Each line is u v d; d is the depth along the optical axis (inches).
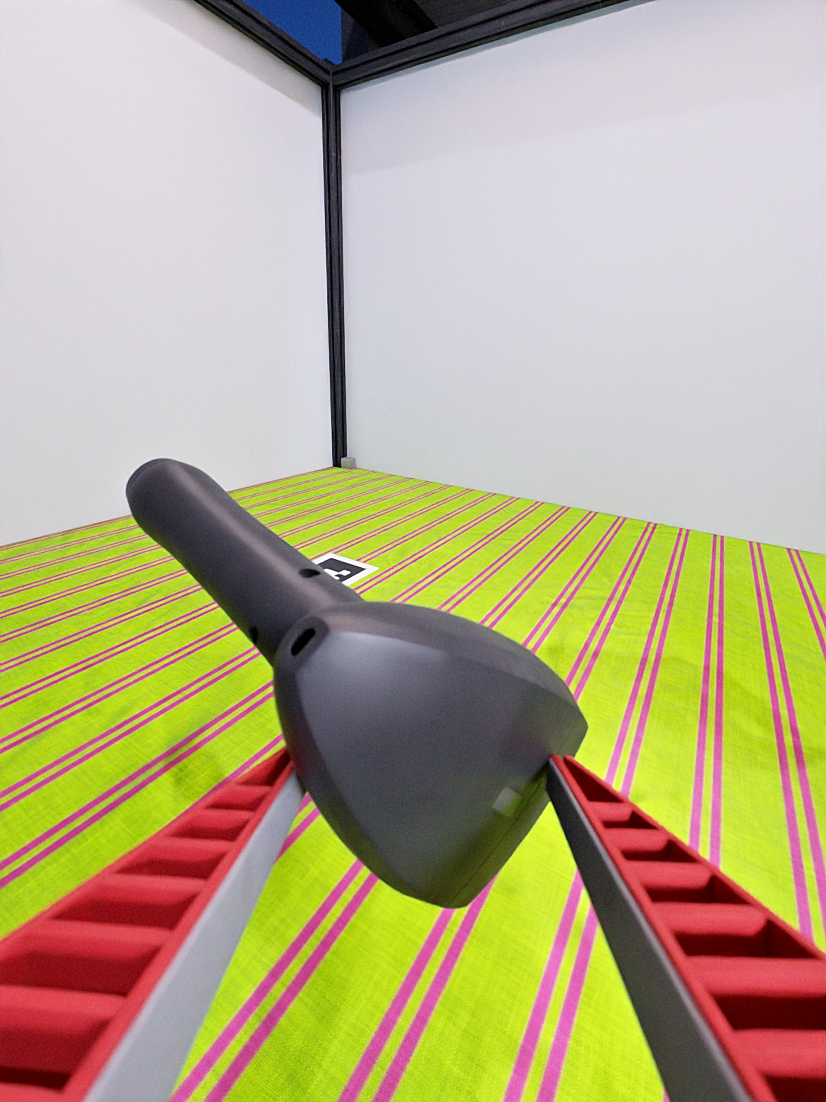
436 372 41.54
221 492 5.86
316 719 2.96
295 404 43.64
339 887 10.18
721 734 14.95
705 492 33.23
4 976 1.99
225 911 2.46
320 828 11.47
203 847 2.77
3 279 24.29
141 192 28.83
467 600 22.89
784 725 15.41
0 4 21.62
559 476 38.51
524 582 25.02
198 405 35.44
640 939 2.32
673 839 3.01
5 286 24.42
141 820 11.44
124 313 29.65
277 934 9.27
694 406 32.02
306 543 29.08
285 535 30.24
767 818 12.11
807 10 23.72
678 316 30.95
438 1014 8.19
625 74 28.52
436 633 3.35
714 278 29.33
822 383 28.09
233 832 3.11
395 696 3.11
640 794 12.72
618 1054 7.74
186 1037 2.06
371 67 35.34
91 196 26.69
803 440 29.41
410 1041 7.83
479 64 32.51
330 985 8.52
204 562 4.95
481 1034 7.95
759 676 17.91
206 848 2.76
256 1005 8.20
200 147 31.16
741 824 11.93
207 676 16.74
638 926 2.35
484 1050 7.75
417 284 39.98
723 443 31.77
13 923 9.18
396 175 38.07
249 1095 7.13
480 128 33.75
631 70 28.30
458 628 3.59
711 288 29.57
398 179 38.08
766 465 30.85
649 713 15.78
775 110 25.56
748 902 2.47
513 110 32.30
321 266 42.48
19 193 23.99
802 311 27.59
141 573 24.29
